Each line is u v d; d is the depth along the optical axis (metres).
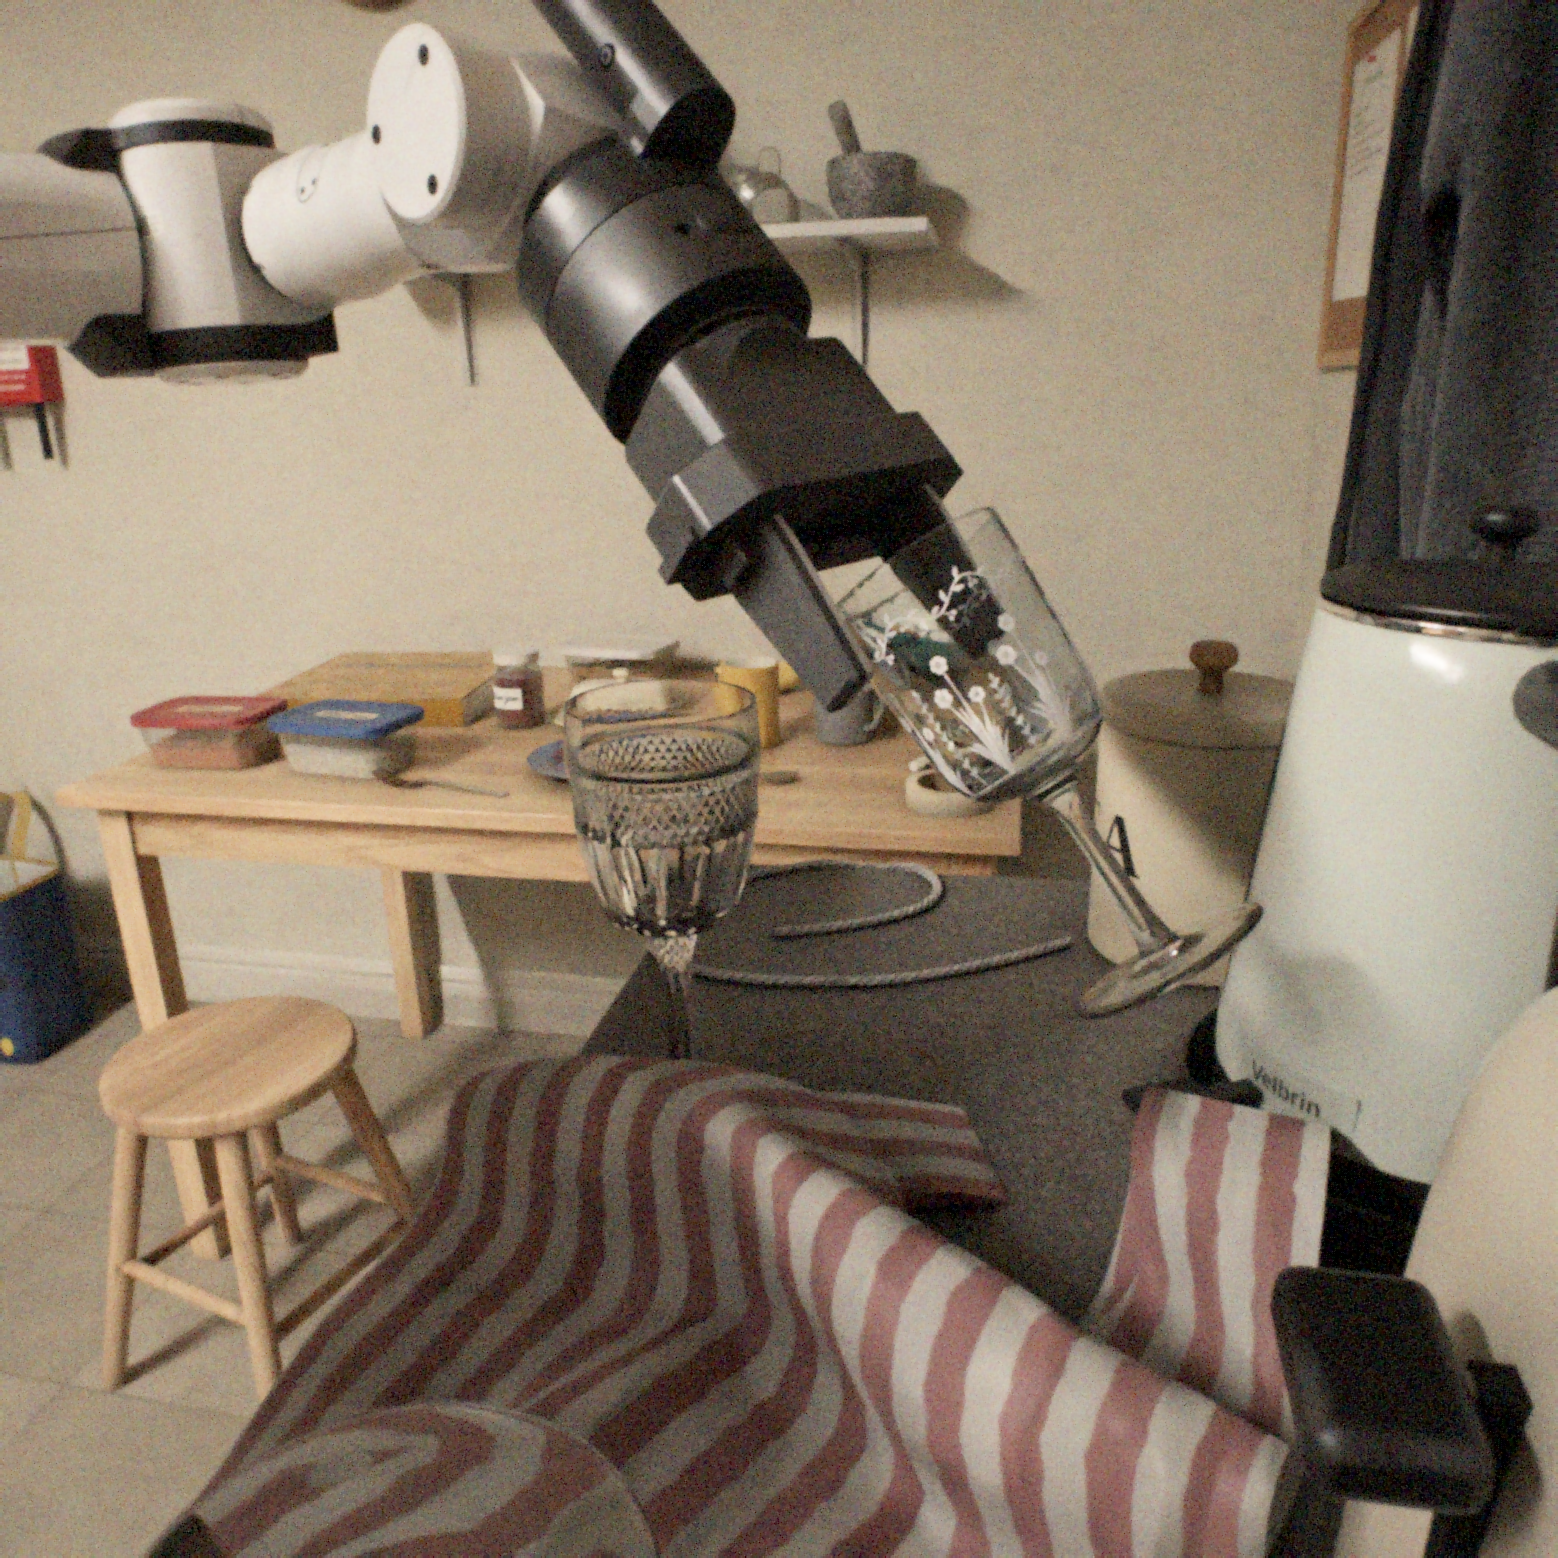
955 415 1.857
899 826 1.295
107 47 1.926
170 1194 1.870
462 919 2.317
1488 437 0.840
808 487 0.374
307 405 2.054
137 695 2.303
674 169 0.405
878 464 0.393
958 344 1.824
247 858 1.497
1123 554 1.874
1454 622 0.358
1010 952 0.622
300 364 0.620
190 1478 1.361
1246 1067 0.431
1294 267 1.704
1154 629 1.900
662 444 0.393
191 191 0.566
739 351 0.393
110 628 2.268
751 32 1.743
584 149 0.417
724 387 0.383
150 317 0.589
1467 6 0.792
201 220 0.570
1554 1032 0.174
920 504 0.414
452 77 0.393
